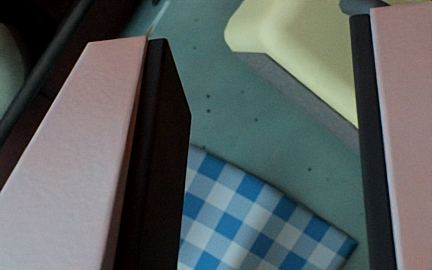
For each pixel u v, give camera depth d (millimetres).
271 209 573
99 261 64
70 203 69
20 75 1073
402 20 78
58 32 633
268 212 573
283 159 581
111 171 71
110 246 66
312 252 590
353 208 593
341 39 440
